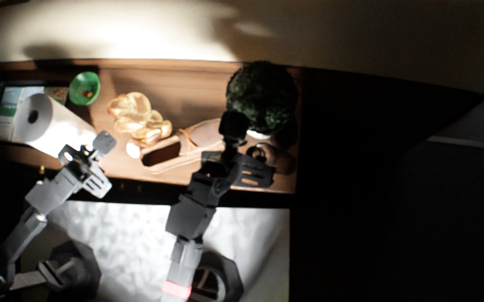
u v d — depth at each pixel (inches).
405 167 71.96
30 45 37.92
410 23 28.24
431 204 69.84
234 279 38.73
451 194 70.07
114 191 73.20
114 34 35.66
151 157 40.44
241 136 24.51
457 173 71.07
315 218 70.41
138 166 40.85
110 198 72.88
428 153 72.42
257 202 58.14
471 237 67.56
